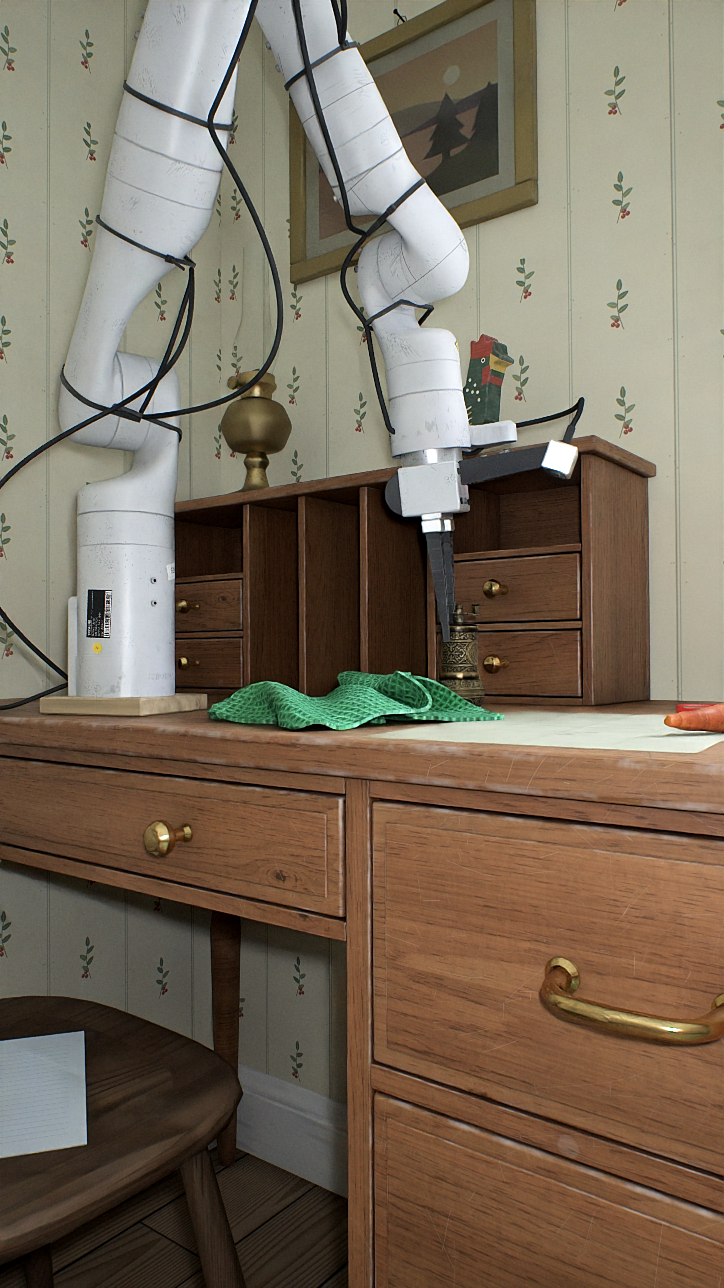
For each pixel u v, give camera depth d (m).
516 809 0.515
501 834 0.520
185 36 0.679
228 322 1.510
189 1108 0.712
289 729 0.652
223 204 1.519
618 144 1.099
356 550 1.243
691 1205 0.454
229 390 1.507
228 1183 1.367
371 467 1.325
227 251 1.512
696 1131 0.450
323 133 0.711
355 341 1.345
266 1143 1.425
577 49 1.132
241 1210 1.299
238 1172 1.396
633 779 0.458
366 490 1.097
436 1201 0.543
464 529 1.089
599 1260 0.480
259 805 0.635
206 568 1.411
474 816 0.531
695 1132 0.450
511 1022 0.513
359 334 1.340
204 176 0.742
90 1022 0.882
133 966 1.359
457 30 1.231
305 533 1.158
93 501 0.831
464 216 1.212
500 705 0.947
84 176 1.306
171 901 1.420
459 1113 0.537
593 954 0.484
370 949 0.579
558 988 0.462
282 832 0.621
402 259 0.793
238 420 1.273
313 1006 1.386
